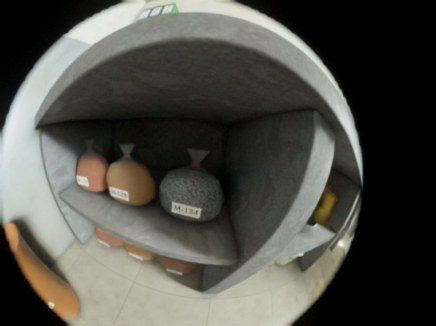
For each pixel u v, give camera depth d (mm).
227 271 250
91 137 540
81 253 439
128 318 178
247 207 271
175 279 465
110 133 709
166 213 384
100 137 620
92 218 290
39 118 112
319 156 68
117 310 202
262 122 220
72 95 104
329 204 180
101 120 579
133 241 265
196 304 314
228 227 335
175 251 247
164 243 267
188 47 53
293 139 113
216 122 585
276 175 165
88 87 104
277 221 135
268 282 338
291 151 121
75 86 80
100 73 77
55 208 374
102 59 52
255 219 214
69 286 161
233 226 334
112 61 60
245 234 239
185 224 343
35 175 224
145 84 147
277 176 161
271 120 177
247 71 69
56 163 322
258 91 104
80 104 173
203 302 323
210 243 276
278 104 111
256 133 259
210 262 238
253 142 280
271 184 179
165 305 303
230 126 566
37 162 231
